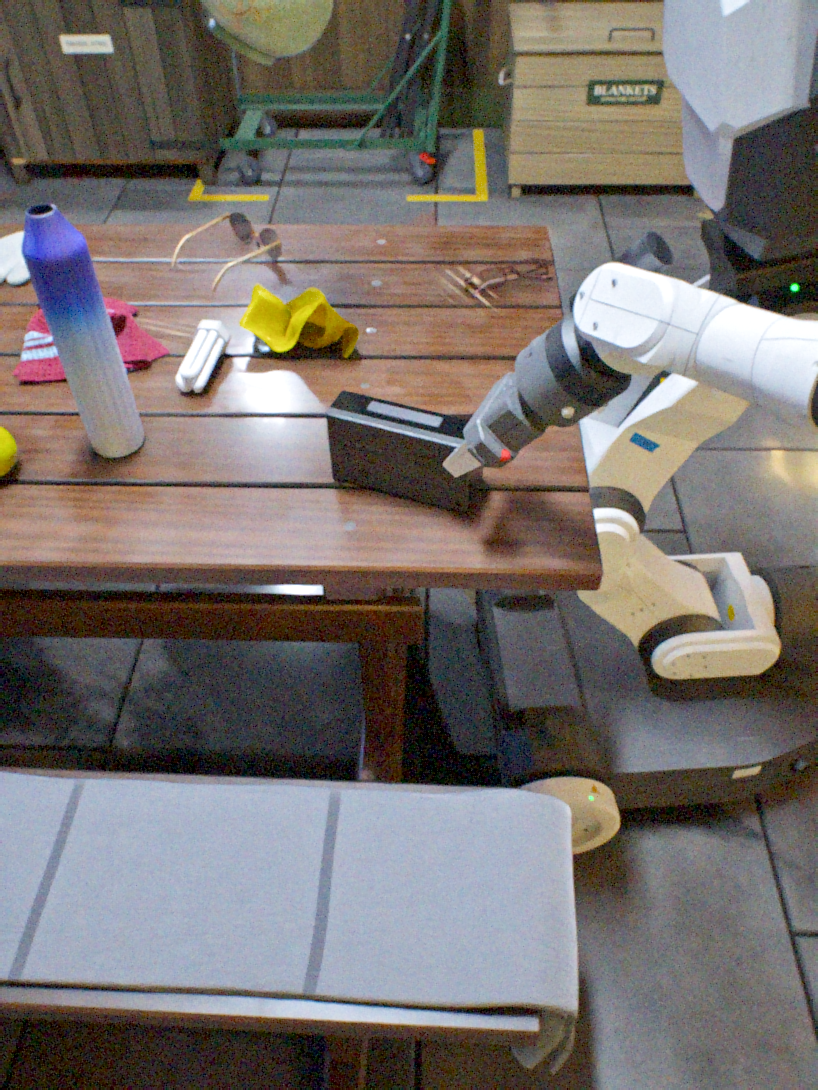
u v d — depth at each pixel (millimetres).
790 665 1474
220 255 1382
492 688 1547
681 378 1027
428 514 968
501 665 1511
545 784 1347
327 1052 1232
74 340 918
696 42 797
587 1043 1276
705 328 646
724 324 635
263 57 989
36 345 1158
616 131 2975
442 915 948
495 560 919
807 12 681
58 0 2829
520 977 896
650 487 1167
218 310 1269
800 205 825
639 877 1444
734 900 1416
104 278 1338
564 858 1003
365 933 939
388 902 962
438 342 1203
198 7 3026
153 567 924
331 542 941
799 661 1454
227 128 3461
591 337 714
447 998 895
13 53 2952
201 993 912
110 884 980
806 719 1451
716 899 1417
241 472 1022
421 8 3331
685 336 650
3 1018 1310
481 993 892
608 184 3251
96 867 994
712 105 787
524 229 1427
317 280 1324
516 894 951
